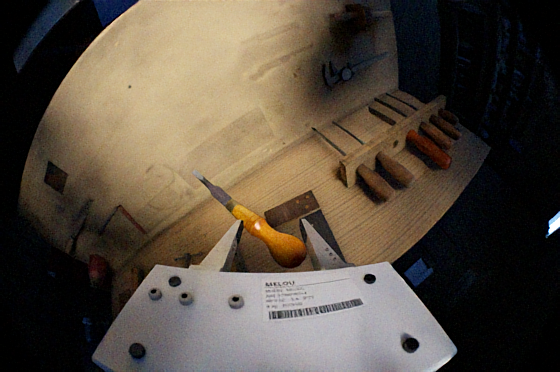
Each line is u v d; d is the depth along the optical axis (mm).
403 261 1785
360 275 77
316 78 361
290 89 361
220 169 432
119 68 182
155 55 203
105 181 298
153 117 279
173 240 453
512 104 811
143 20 145
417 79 1534
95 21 244
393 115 413
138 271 416
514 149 1094
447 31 966
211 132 358
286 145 465
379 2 234
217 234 408
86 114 192
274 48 283
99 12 200
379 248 269
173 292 63
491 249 1205
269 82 333
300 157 445
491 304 856
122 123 250
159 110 276
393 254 253
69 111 163
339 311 57
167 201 421
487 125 1320
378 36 313
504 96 895
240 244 372
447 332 1041
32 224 188
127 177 325
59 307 595
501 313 657
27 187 146
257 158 456
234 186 474
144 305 52
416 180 300
